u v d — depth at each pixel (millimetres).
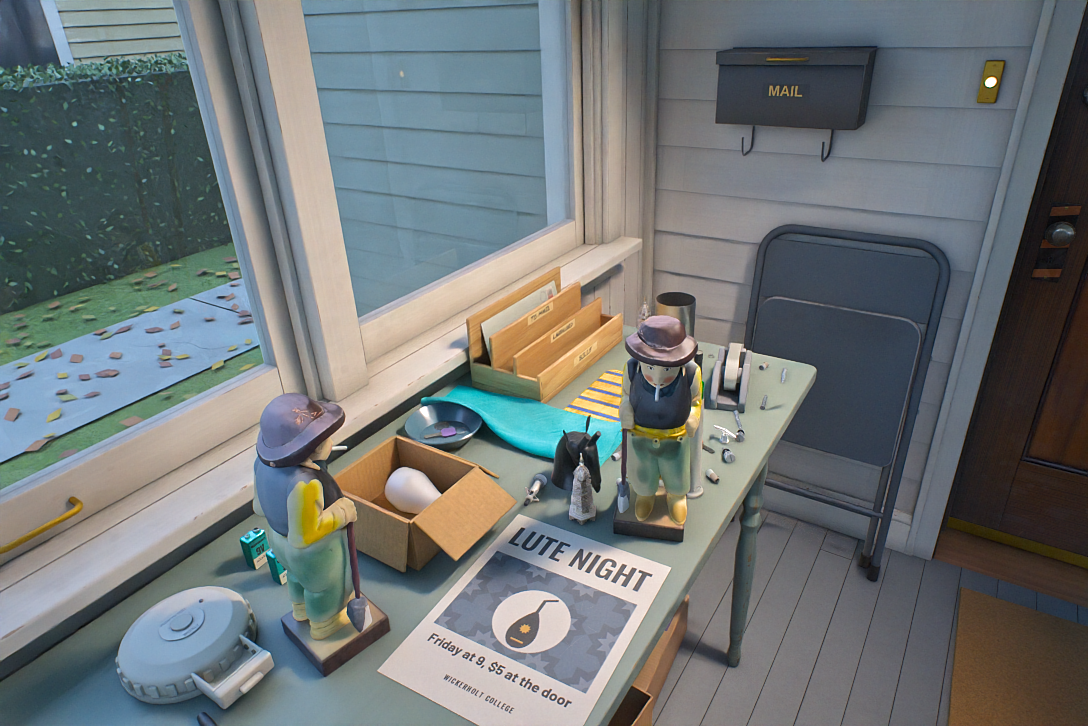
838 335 1687
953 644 1611
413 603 799
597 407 1165
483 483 886
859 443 1722
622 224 1795
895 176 1542
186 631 725
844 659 1587
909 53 1438
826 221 1661
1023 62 1343
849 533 1945
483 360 1249
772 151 1660
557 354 1279
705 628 1682
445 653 734
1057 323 1614
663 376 772
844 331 1677
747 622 1693
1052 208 1528
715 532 884
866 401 1689
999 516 1867
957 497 1909
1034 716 1435
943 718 1449
